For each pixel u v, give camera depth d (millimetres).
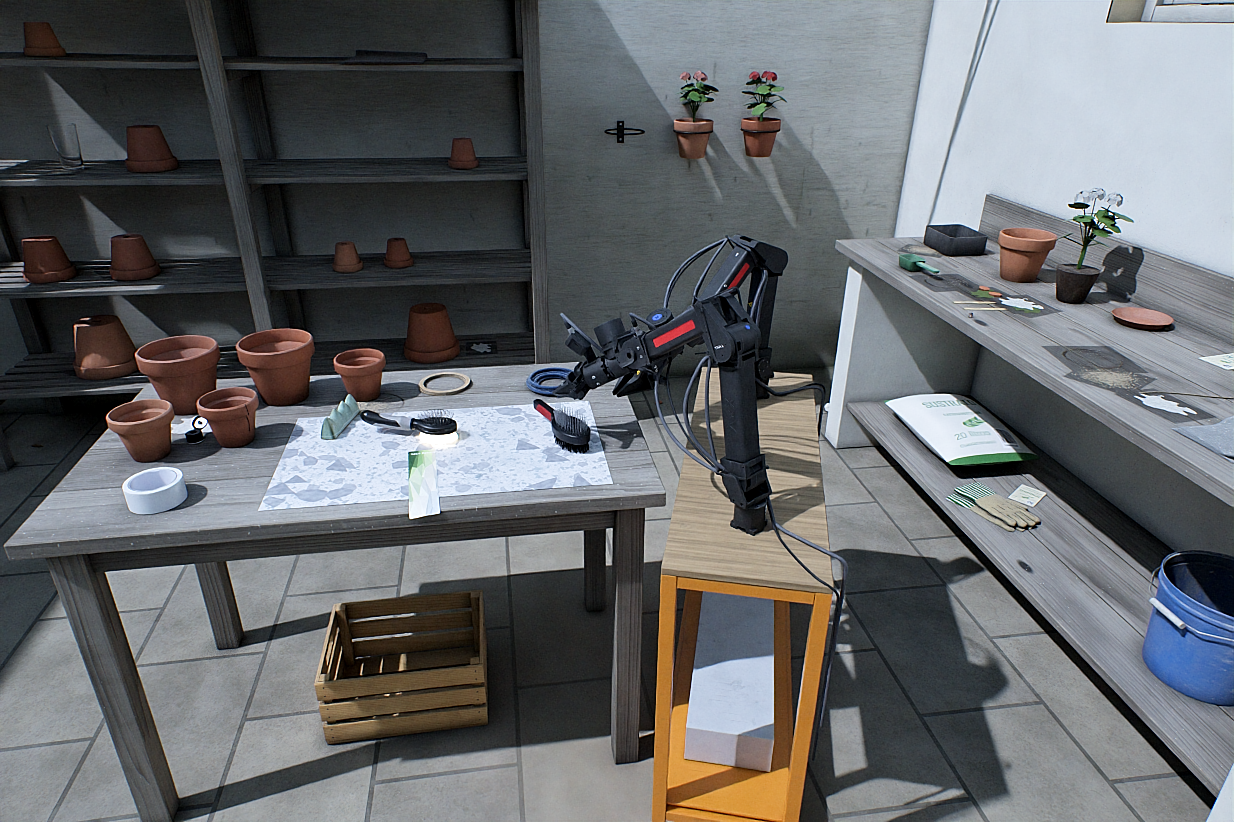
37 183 2877
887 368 3320
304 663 2312
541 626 2453
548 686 2237
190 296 3606
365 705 2013
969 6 3296
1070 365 2079
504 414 1938
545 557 2761
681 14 3407
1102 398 1903
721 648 2017
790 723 1958
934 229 3142
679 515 1611
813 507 1641
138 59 2860
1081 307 2484
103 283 3143
